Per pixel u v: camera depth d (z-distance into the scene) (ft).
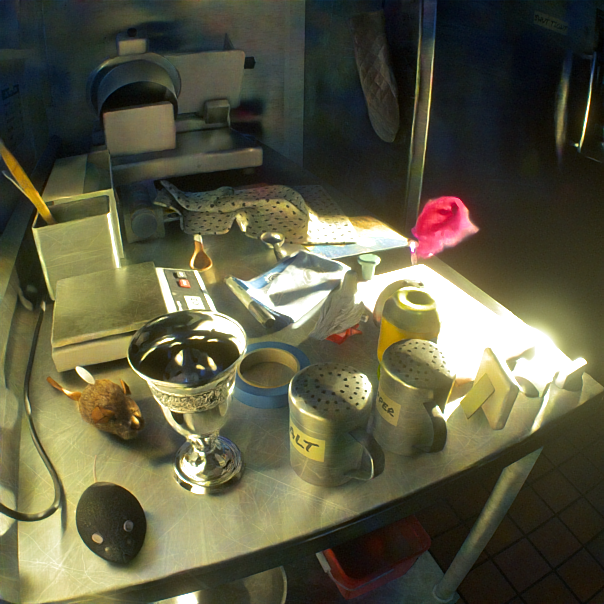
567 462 4.780
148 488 1.285
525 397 1.630
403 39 3.439
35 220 2.036
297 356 1.747
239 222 2.780
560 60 3.665
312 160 5.680
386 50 3.440
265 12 4.859
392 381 1.292
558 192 4.578
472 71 3.393
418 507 1.370
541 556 3.782
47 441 1.403
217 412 1.136
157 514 1.209
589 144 6.290
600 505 4.194
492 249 4.571
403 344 1.388
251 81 5.276
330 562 2.865
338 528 1.226
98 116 3.734
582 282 6.628
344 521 1.218
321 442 1.201
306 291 2.210
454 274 2.454
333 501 1.273
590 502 4.254
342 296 1.866
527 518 4.188
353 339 1.946
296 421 1.225
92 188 2.627
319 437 1.195
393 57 3.640
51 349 1.835
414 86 3.498
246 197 3.349
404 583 2.954
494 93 3.588
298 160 6.090
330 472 1.271
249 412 1.579
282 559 1.205
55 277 2.097
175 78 3.720
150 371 1.151
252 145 3.847
